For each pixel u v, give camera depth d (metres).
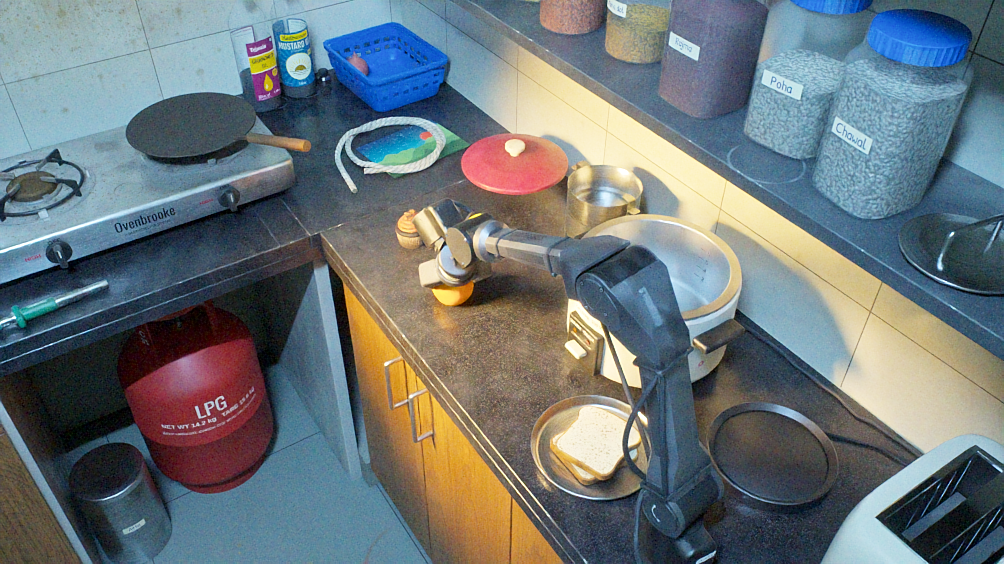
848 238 0.904
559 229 1.626
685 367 0.928
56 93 1.817
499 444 1.231
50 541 1.713
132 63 1.870
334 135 1.896
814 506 1.145
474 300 1.471
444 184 1.745
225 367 1.928
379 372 1.705
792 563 1.084
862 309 1.222
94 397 2.308
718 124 1.087
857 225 0.921
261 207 1.686
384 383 1.702
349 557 2.023
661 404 0.903
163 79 1.928
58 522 1.715
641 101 1.134
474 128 1.917
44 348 1.435
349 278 1.558
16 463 1.562
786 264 1.320
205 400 1.907
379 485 2.180
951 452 0.982
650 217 1.366
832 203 0.953
